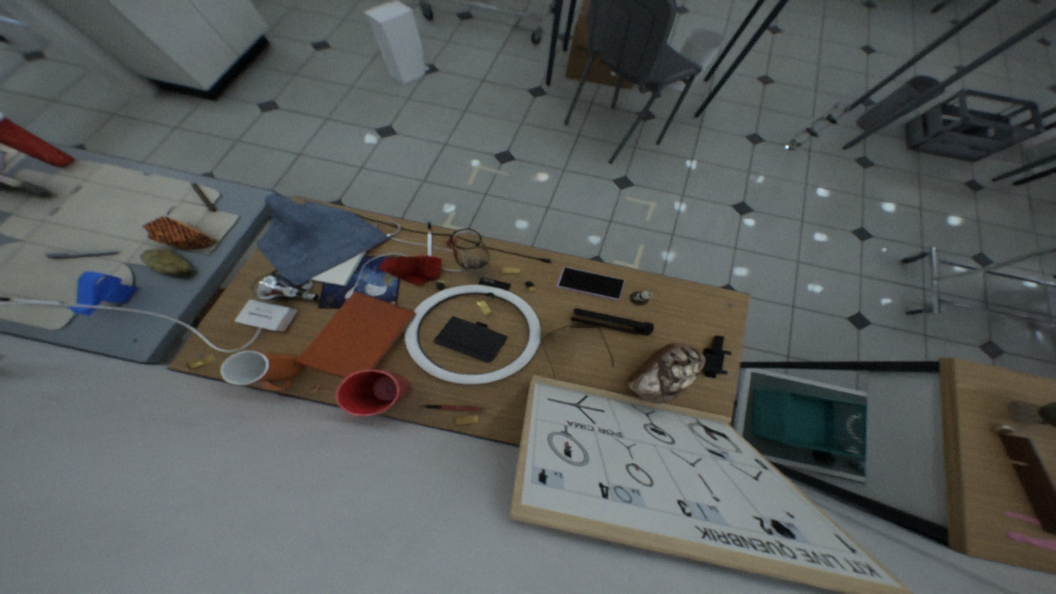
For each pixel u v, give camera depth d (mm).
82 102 1646
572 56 1779
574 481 325
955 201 1807
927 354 1506
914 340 1525
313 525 220
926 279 1635
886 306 1572
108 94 1672
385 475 324
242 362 501
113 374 460
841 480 998
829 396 1101
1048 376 1510
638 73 1311
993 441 539
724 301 654
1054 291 1661
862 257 1651
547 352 598
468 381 552
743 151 1823
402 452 400
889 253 1670
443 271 635
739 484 384
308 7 1963
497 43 1969
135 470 239
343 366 533
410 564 203
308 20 1928
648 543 268
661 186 1711
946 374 584
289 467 296
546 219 1603
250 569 172
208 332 571
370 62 1857
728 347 624
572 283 636
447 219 1568
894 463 627
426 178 1634
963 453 530
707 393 593
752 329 1490
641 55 1158
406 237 653
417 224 664
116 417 322
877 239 1693
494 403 565
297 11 1946
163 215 592
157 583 152
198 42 1502
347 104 1750
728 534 298
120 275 590
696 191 1715
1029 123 1815
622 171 1726
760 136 1869
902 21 2296
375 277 620
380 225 658
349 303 552
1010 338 1560
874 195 1784
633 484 341
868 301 1574
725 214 1681
